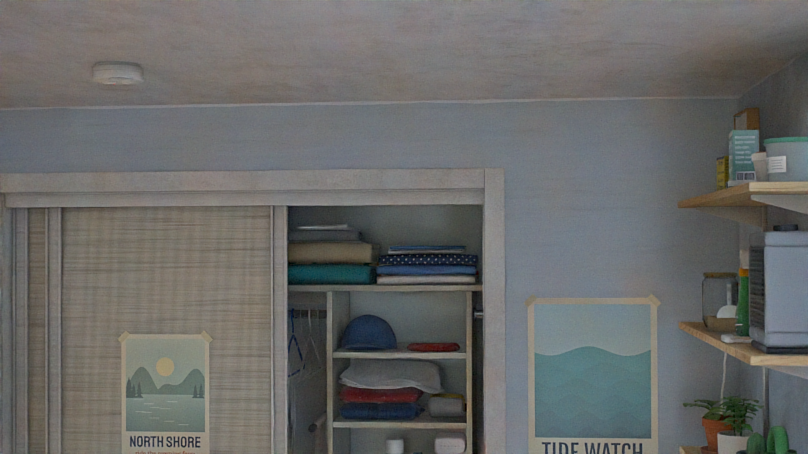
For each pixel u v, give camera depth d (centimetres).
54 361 369.5
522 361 351.4
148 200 364.7
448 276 393.8
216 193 362.6
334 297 395.7
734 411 285.9
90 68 288.8
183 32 241.0
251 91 333.0
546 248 351.2
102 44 254.8
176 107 363.0
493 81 314.9
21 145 367.8
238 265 364.0
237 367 363.6
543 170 351.6
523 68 292.0
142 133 364.0
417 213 430.5
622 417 348.2
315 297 431.8
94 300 368.4
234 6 215.2
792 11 221.8
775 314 224.3
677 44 257.9
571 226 350.6
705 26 236.8
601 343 349.1
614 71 297.7
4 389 368.0
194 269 365.4
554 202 351.2
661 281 347.7
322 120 358.5
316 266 399.9
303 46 258.6
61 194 367.5
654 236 348.1
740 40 253.1
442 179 353.3
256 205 363.8
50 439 369.2
